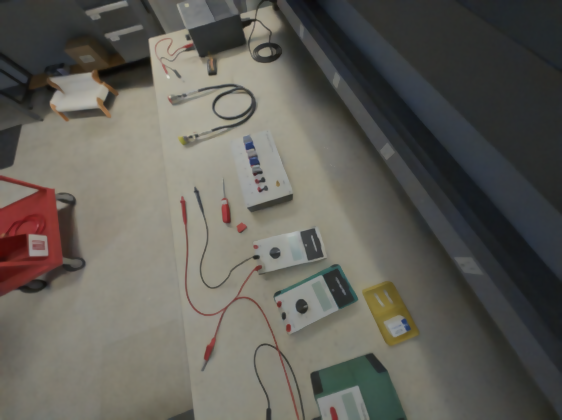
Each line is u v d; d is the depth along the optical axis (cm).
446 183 29.7
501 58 18.5
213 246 41.9
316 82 59.4
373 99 38.8
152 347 108.0
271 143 45.1
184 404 97.5
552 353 22.2
